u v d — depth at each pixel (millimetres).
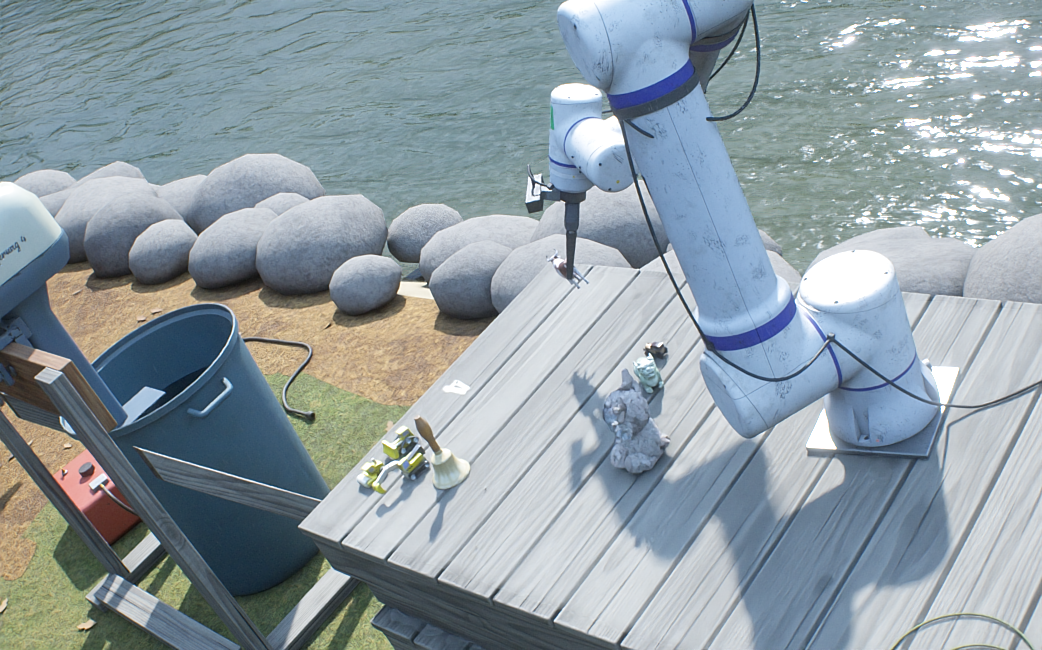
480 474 2330
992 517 1731
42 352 2563
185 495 2976
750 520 1936
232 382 2972
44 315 2797
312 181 5876
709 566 1891
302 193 5779
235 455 2993
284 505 2880
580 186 2310
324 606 2993
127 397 3279
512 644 2241
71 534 3854
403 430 2484
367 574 2390
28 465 3199
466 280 3951
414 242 4901
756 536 1902
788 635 1714
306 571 3199
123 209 5678
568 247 2369
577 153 2177
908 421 1904
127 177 6575
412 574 2191
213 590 2749
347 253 4643
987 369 1988
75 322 5386
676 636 1800
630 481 2136
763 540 1889
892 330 1839
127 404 3067
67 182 7688
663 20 1580
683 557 1931
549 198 2362
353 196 4838
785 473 1991
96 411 2518
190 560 2696
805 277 1902
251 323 4594
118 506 3678
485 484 2298
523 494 2228
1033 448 1805
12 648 3449
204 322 3250
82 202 6238
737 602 1820
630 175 2151
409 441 2488
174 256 5347
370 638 2882
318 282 4652
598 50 1571
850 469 1935
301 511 2918
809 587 1771
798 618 1732
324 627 2982
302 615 2992
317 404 3896
